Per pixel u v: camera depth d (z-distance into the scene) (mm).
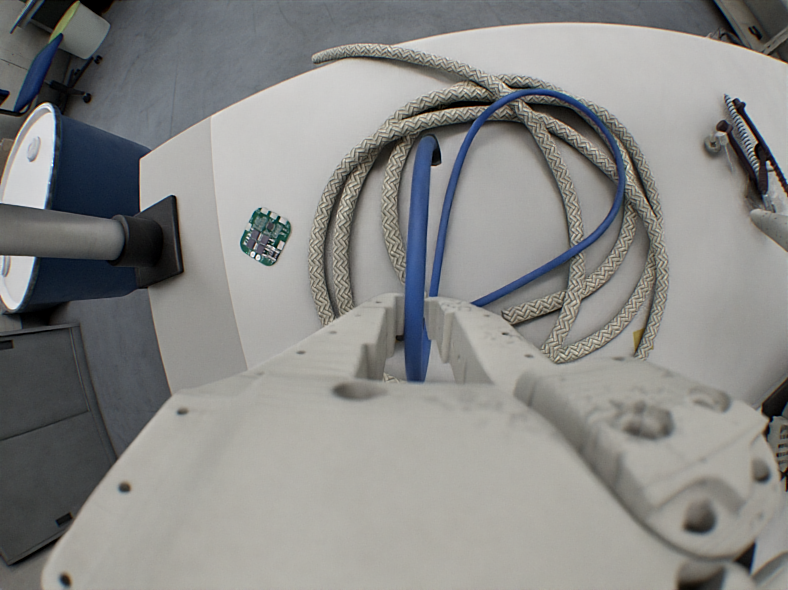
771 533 136
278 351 239
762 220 109
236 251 243
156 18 1106
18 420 685
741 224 176
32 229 121
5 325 928
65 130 339
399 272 214
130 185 504
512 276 213
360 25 933
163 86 1073
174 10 1083
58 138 310
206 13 1043
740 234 177
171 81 1065
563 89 193
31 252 126
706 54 169
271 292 239
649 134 191
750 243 174
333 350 60
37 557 433
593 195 202
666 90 185
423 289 90
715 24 662
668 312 193
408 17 907
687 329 190
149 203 262
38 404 825
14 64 759
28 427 727
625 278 200
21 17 545
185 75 1052
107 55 1177
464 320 74
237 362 248
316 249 222
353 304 224
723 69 166
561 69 201
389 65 222
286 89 235
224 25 1023
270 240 237
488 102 212
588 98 199
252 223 239
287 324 237
